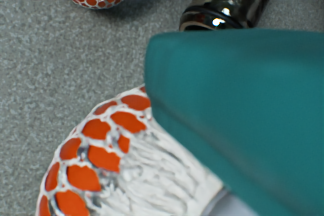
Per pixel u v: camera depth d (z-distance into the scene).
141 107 0.056
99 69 0.267
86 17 0.256
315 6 0.400
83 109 0.264
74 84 0.257
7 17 0.227
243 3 0.257
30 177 0.248
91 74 0.264
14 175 0.242
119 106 0.057
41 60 0.242
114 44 0.271
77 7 0.251
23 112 0.240
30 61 0.239
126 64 0.279
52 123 0.252
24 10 0.232
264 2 0.271
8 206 0.243
